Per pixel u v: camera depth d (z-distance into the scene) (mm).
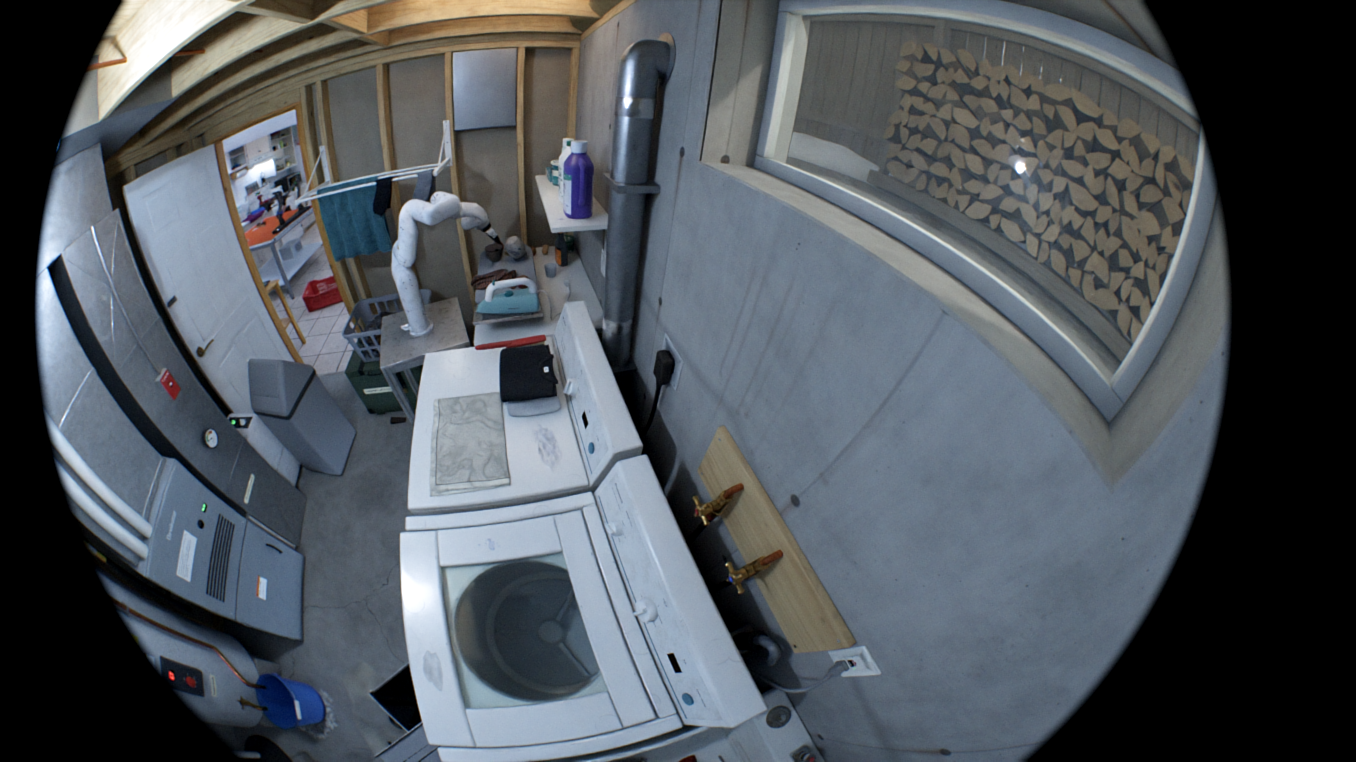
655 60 641
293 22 389
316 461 1283
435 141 1575
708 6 470
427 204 1108
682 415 871
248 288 1292
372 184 1199
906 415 281
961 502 198
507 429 981
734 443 629
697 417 787
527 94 1614
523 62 1429
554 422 1028
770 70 554
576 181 1140
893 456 294
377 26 750
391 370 1168
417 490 748
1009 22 115
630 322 1100
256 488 797
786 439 486
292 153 3850
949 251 315
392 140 1460
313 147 1201
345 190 1150
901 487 277
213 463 557
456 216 1330
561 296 1652
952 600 164
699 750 373
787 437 483
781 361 489
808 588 388
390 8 727
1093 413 102
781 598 451
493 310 1313
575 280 1789
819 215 411
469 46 1269
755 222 506
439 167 1354
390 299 1869
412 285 1193
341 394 1903
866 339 335
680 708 363
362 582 958
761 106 602
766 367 526
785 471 488
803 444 448
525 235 2045
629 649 505
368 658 635
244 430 919
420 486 761
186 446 420
